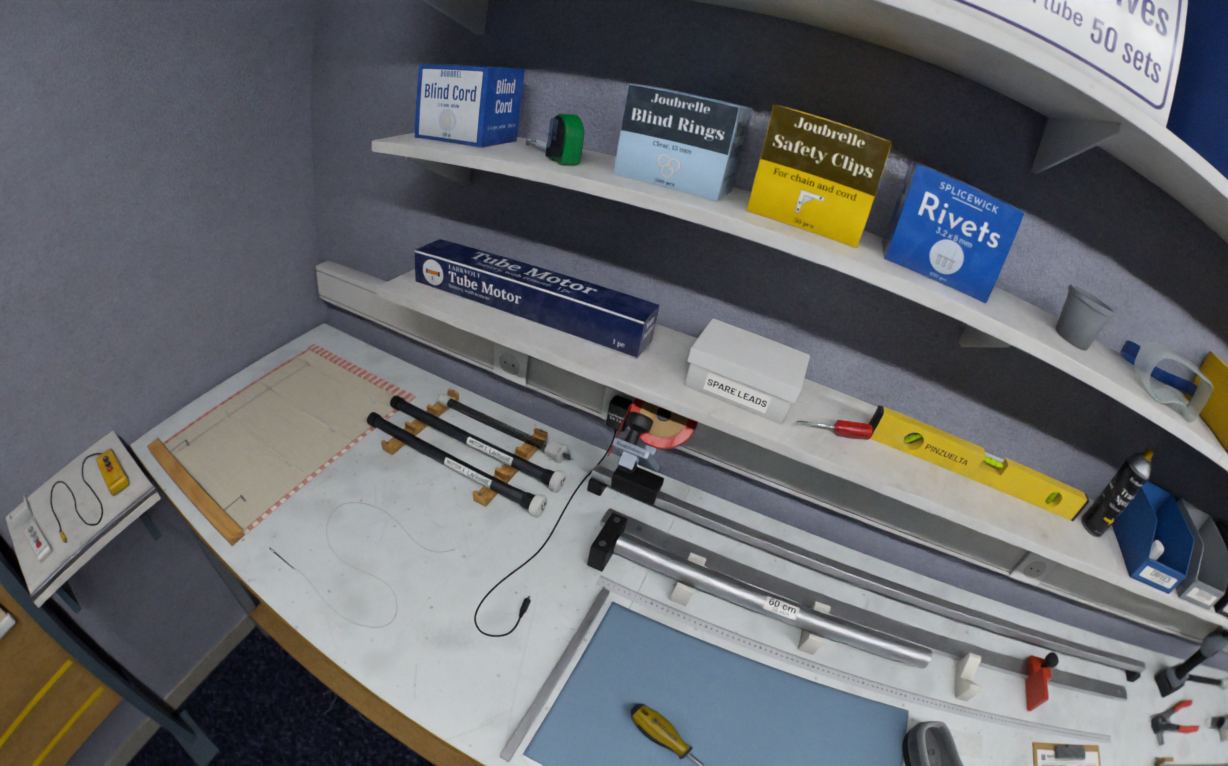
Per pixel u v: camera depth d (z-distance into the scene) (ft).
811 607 2.649
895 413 2.360
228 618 4.001
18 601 1.374
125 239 2.186
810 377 2.808
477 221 3.179
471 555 2.703
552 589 2.627
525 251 3.153
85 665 1.904
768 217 2.003
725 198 2.162
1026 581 2.580
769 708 2.201
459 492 3.059
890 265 1.840
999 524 2.031
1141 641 2.482
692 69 2.213
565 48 2.378
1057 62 0.950
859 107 1.998
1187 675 2.012
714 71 2.179
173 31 1.795
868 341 2.561
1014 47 1.000
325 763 3.473
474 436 3.321
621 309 2.600
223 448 2.851
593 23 2.250
